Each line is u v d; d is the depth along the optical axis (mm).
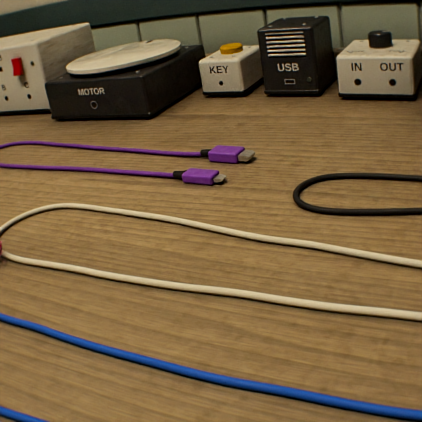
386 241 294
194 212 363
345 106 511
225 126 510
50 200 421
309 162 406
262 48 550
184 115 562
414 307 241
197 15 705
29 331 272
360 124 462
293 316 252
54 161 503
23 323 273
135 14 735
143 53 599
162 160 457
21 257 337
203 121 534
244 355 234
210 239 328
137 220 366
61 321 276
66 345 258
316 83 543
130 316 272
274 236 319
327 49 565
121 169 444
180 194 392
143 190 409
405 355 215
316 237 311
